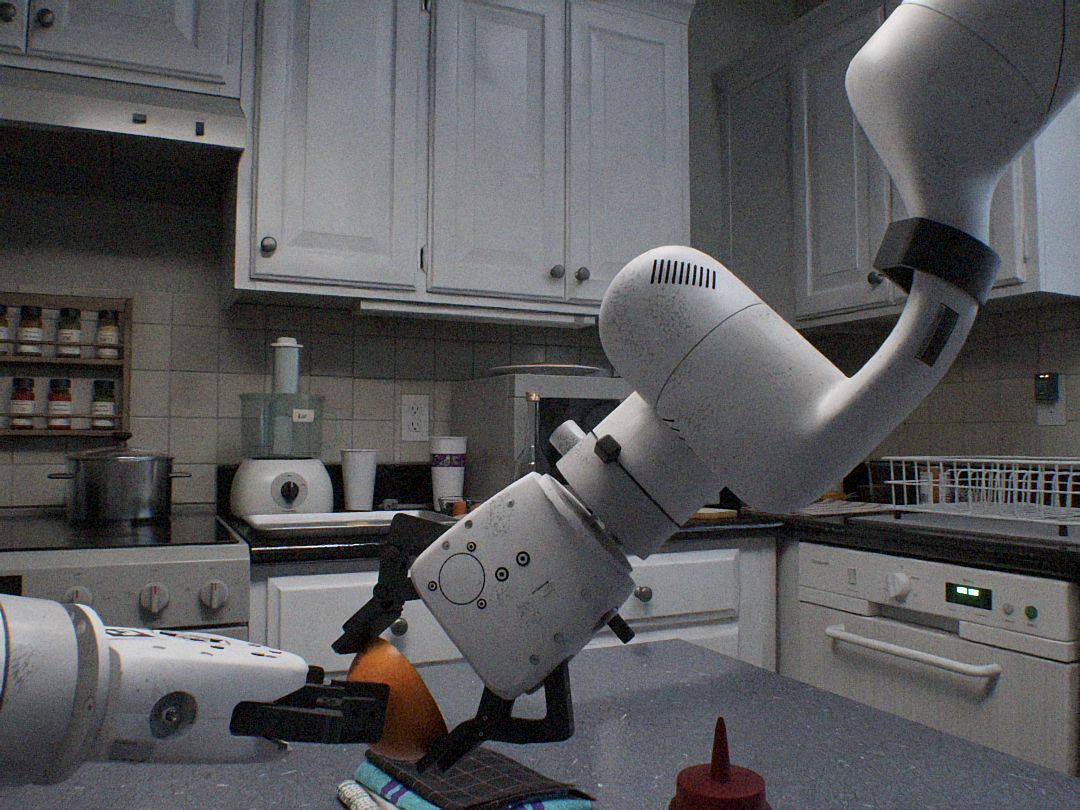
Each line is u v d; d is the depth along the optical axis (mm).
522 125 1918
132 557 1260
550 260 1934
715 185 2546
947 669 1376
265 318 1978
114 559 1248
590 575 467
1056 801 808
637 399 478
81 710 337
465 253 1853
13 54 1508
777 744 984
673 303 395
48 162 1746
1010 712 1322
